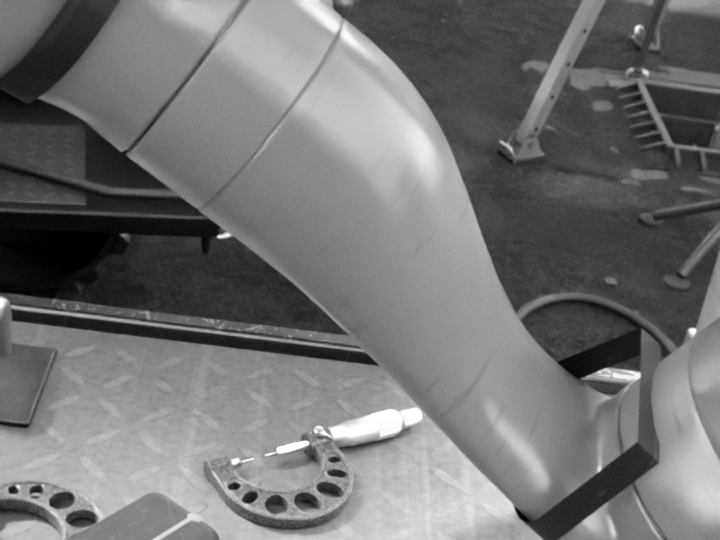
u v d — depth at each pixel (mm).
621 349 461
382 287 387
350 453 894
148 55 357
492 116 4128
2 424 868
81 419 886
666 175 3919
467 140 3937
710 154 4006
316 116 367
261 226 381
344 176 371
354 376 975
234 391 938
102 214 2097
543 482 421
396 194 378
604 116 4252
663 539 413
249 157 367
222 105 362
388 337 397
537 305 3107
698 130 4498
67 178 2118
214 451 876
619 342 459
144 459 859
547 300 3131
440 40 4677
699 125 4490
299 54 367
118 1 348
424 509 854
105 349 961
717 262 854
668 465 411
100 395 912
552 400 432
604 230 3537
